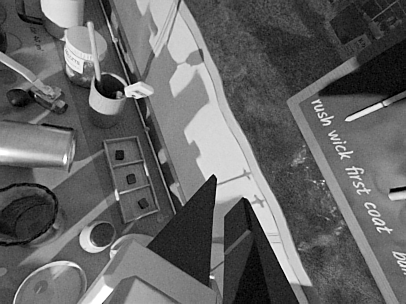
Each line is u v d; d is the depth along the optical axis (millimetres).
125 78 586
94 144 475
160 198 514
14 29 470
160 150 522
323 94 261
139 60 732
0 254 333
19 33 473
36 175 395
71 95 486
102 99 399
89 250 369
